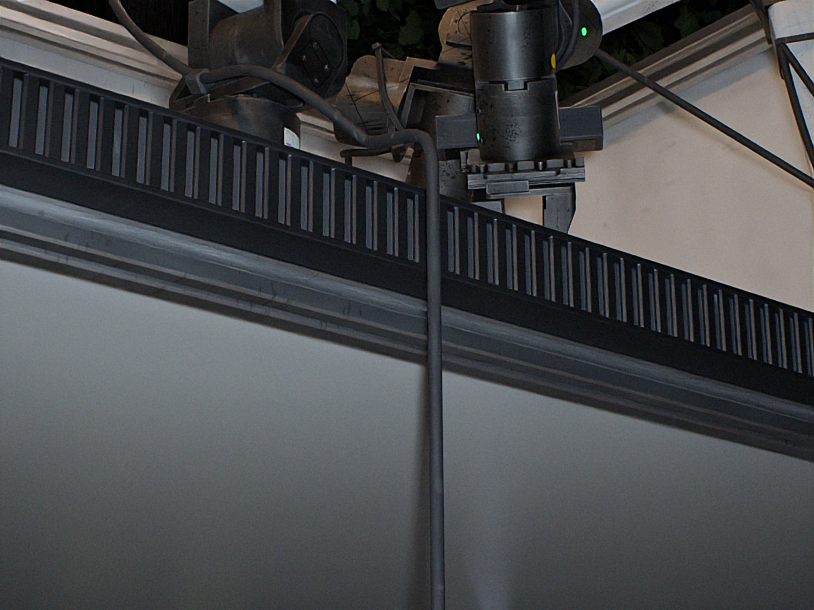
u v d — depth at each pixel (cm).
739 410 113.1
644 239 230.4
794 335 112.1
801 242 210.2
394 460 130.8
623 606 174.7
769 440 117.1
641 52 914.1
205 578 163.3
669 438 126.6
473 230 98.5
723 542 152.9
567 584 166.1
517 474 134.1
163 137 88.3
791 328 112.3
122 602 172.2
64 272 99.1
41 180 85.1
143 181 86.9
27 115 83.7
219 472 133.3
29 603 172.8
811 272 208.0
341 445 127.5
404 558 156.8
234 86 107.6
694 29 642.3
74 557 156.4
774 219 214.4
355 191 94.1
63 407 119.8
